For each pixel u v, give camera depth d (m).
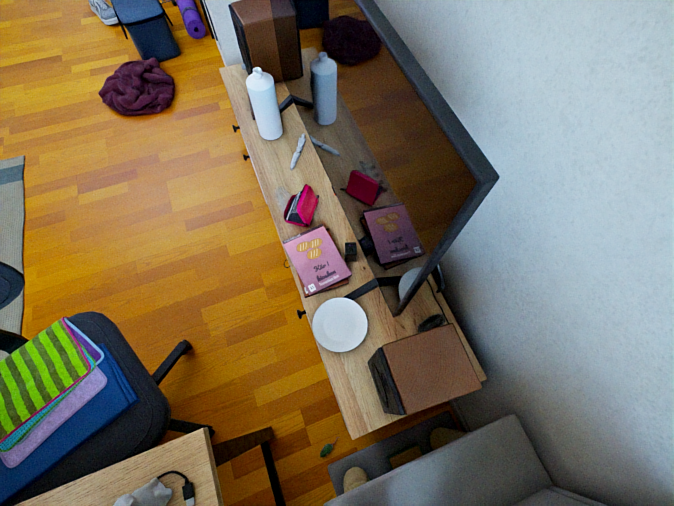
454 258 0.875
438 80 0.688
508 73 0.516
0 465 0.751
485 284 0.776
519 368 0.759
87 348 0.864
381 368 0.665
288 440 1.205
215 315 1.385
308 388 1.278
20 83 1.905
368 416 0.807
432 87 0.385
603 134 0.412
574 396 0.619
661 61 0.335
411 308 0.921
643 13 0.336
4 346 0.897
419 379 0.625
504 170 0.595
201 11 2.220
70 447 0.766
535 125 0.502
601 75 0.392
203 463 0.545
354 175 0.742
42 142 1.734
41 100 1.855
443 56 0.648
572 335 0.573
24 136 1.747
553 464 0.759
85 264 1.463
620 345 0.490
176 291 1.423
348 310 0.904
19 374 0.833
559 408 0.672
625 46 0.360
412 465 0.732
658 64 0.338
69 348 0.862
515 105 0.524
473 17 0.545
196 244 1.516
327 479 1.159
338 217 1.035
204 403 1.248
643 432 0.502
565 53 0.423
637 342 0.462
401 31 0.756
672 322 0.410
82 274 1.444
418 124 0.410
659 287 0.410
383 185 0.593
